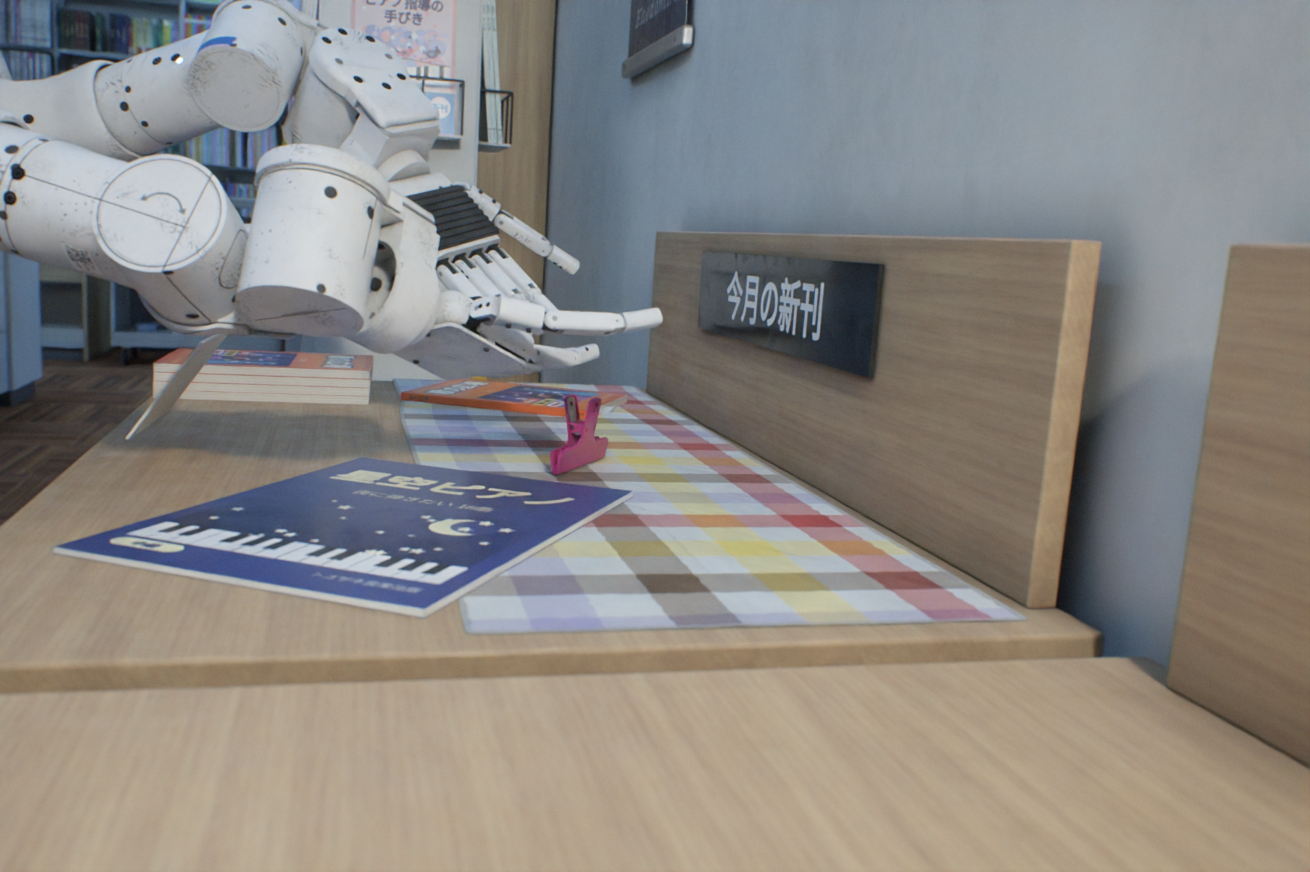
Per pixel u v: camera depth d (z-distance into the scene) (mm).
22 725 412
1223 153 538
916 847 366
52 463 3544
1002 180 720
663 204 1499
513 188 2348
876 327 808
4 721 415
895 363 783
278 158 684
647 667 535
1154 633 578
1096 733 465
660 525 760
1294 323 453
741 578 648
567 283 2150
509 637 533
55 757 390
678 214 1430
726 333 1120
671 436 1114
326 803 370
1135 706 496
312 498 757
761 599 612
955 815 389
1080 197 643
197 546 633
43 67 7755
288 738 415
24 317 4568
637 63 1583
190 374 909
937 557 725
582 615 569
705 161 1325
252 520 693
